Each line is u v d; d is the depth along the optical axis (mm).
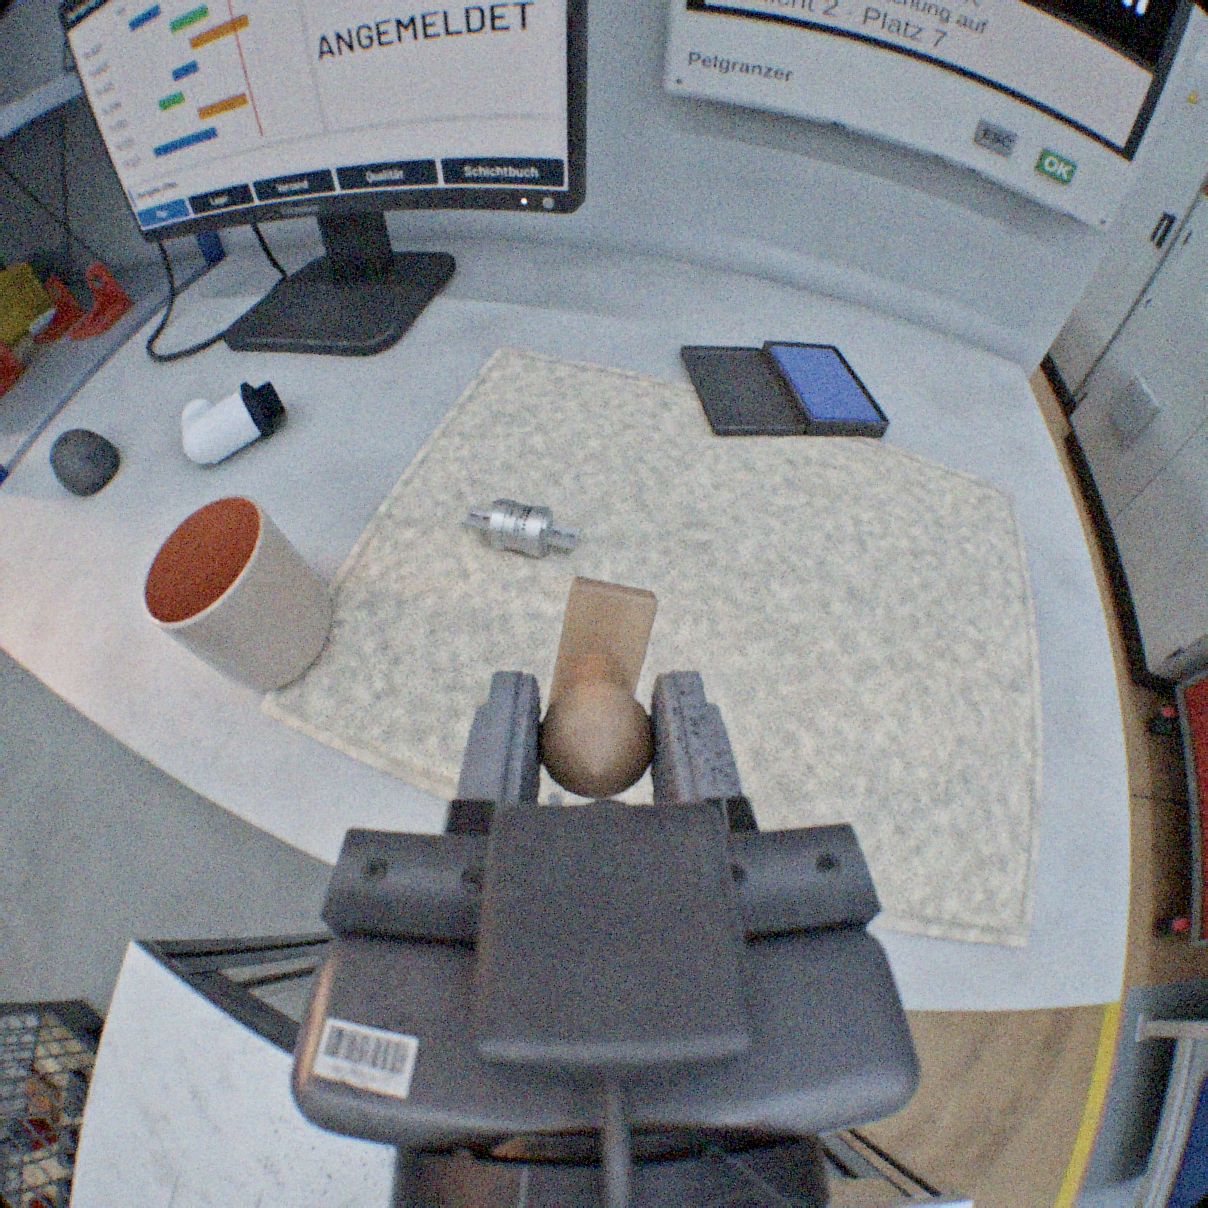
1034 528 345
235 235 572
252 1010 231
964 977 199
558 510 330
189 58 219
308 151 310
